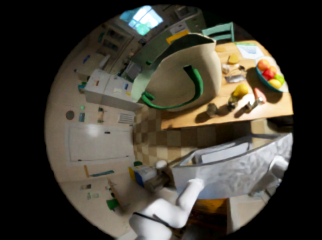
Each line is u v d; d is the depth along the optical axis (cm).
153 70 31.9
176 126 46.8
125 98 141.3
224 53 24.4
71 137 59.8
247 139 52.4
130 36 72.3
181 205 17.3
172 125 48.6
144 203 67.0
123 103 155.7
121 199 62.1
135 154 209.6
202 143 102.9
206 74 16.5
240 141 58.6
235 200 37.6
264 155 13.0
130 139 211.1
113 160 148.5
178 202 20.0
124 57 153.9
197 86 15.9
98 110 127.7
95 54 59.7
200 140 105.3
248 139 51.5
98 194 48.3
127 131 205.3
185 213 12.7
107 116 151.8
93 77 67.0
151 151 165.3
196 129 110.7
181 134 125.2
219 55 27.4
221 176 27.0
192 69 12.3
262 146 16.0
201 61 12.7
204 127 103.4
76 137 71.8
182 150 121.2
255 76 14.7
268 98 11.7
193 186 29.7
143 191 100.0
